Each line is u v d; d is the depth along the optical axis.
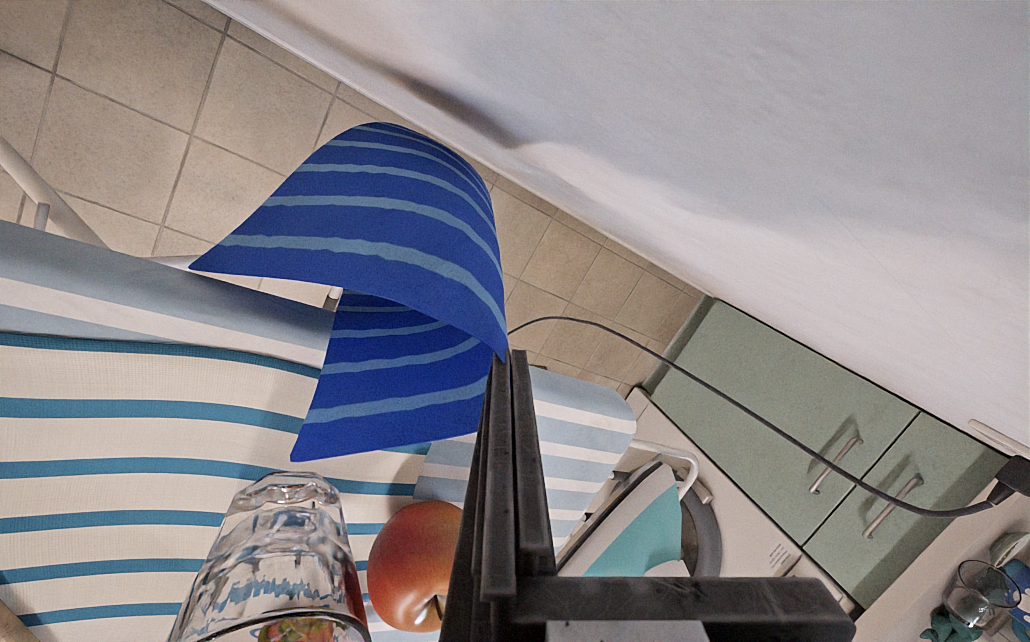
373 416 0.149
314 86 0.883
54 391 0.177
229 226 0.935
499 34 0.097
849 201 0.079
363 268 0.168
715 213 0.156
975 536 0.800
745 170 0.094
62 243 0.175
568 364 1.473
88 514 0.205
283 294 1.036
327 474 0.244
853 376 1.068
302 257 0.186
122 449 0.197
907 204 0.068
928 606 0.903
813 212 0.096
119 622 0.237
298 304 0.223
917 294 0.114
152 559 0.228
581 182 0.307
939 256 0.081
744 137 0.078
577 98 0.112
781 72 0.053
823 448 1.070
